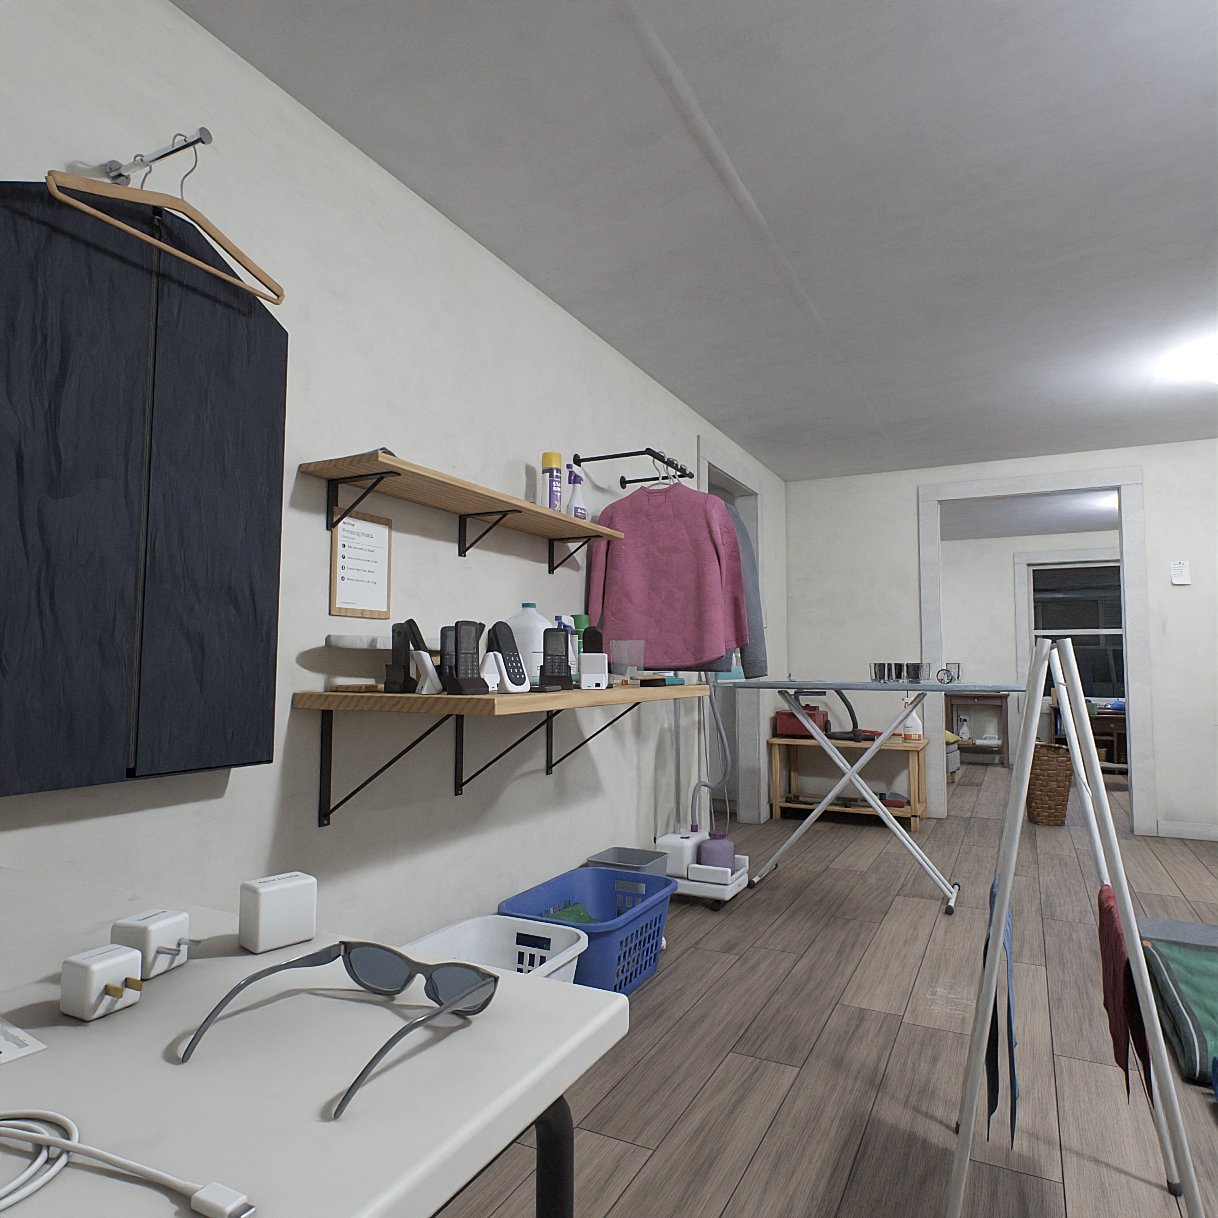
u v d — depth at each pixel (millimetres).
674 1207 1438
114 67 1484
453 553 2330
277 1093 421
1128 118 1916
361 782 1983
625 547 2938
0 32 1318
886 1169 1548
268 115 1789
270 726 1602
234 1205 326
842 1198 1464
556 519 2421
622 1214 1419
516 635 2384
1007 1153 1601
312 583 1863
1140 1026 1191
